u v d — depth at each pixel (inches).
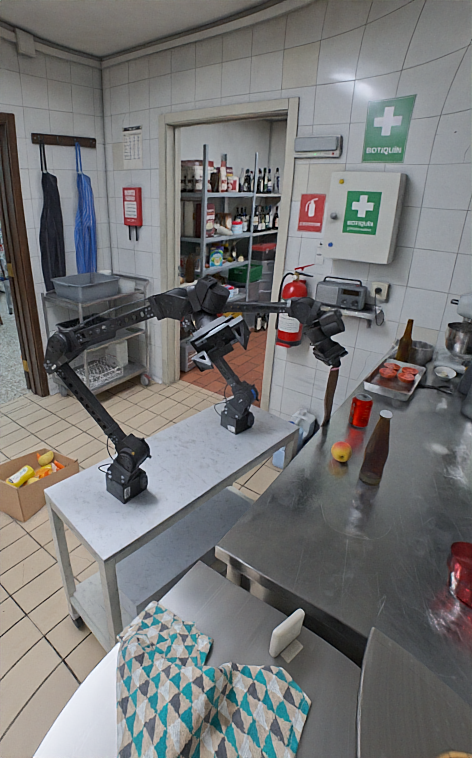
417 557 33.55
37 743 48.59
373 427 53.32
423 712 15.13
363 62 72.87
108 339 120.76
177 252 121.56
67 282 119.06
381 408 58.02
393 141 73.58
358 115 76.08
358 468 45.36
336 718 23.86
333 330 47.39
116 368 130.89
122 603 53.84
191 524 63.69
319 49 76.82
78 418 116.34
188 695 22.53
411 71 69.01
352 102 76.02
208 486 49.55
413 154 72.17
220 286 34.34
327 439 50.77
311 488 42.34
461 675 26.57
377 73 71.98
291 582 31.75
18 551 72.47
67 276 118.83
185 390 132.75
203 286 33.07
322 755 22.83
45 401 125.69
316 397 101.06
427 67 67.75
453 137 67.76
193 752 21.88
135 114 111.33
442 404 58.84
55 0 81.43
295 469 45.27
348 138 78.69
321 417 101.86
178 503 46.84
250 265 194.53
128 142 115.98
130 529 43.17
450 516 37.90
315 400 101.51
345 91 76.16
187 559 57.47
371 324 87.06
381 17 70.15
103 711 23.66
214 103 95.07
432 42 67.01
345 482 43.17
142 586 53.20
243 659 26.04
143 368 132.20
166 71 100.63
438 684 15.80
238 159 179.05
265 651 26.52
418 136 70.79
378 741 14.37
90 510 45.73
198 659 25.63
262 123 186.78
